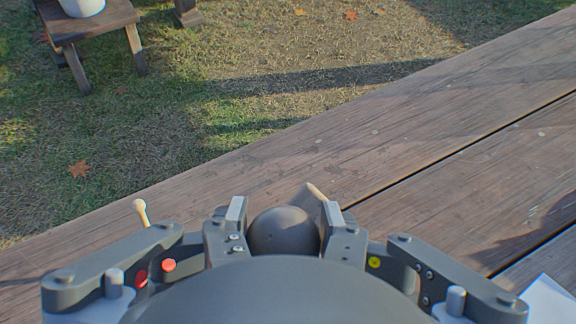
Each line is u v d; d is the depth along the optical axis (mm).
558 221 532
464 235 522
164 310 83
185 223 535
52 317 126
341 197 555
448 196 555
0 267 501
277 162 590
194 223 535
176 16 2240
